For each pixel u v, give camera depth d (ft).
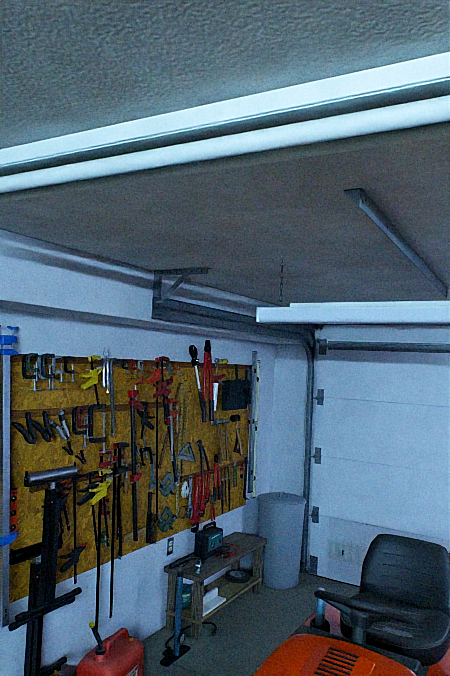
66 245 7.952
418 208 5.317
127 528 11.051
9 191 4.379
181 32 2.658
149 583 11.770
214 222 6.231
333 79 2.996
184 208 5.720
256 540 14.249
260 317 8.086
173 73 3.041
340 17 2.485
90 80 3.164
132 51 2.844
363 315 7.288
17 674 8.834
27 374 8.839
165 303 9.922
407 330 14.975
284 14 2.483
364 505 15.082
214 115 3.358
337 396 15.674
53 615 9.464
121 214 6.084
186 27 2.616
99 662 9.010
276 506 14.657
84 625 10.113
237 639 11.846
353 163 4.238
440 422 14.203
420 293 11.007
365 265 8.347
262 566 14.867
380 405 15.028
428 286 10.069
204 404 13.020
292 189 4.933
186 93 3.261
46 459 9.213
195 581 11.686
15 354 8.334
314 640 6.109
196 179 4.791
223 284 11.112
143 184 5.000
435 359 14.373
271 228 6.376
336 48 2.727
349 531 15.252
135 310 9.487
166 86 3.190
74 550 9.568
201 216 6.002
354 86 2.936
